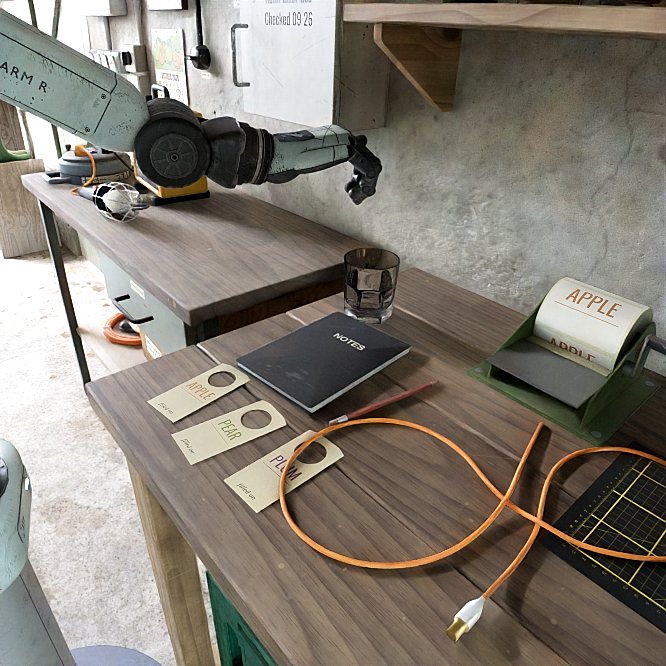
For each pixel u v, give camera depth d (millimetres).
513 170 843
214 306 899
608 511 521
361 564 460
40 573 1350
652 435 630
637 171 702
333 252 1110
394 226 1085
